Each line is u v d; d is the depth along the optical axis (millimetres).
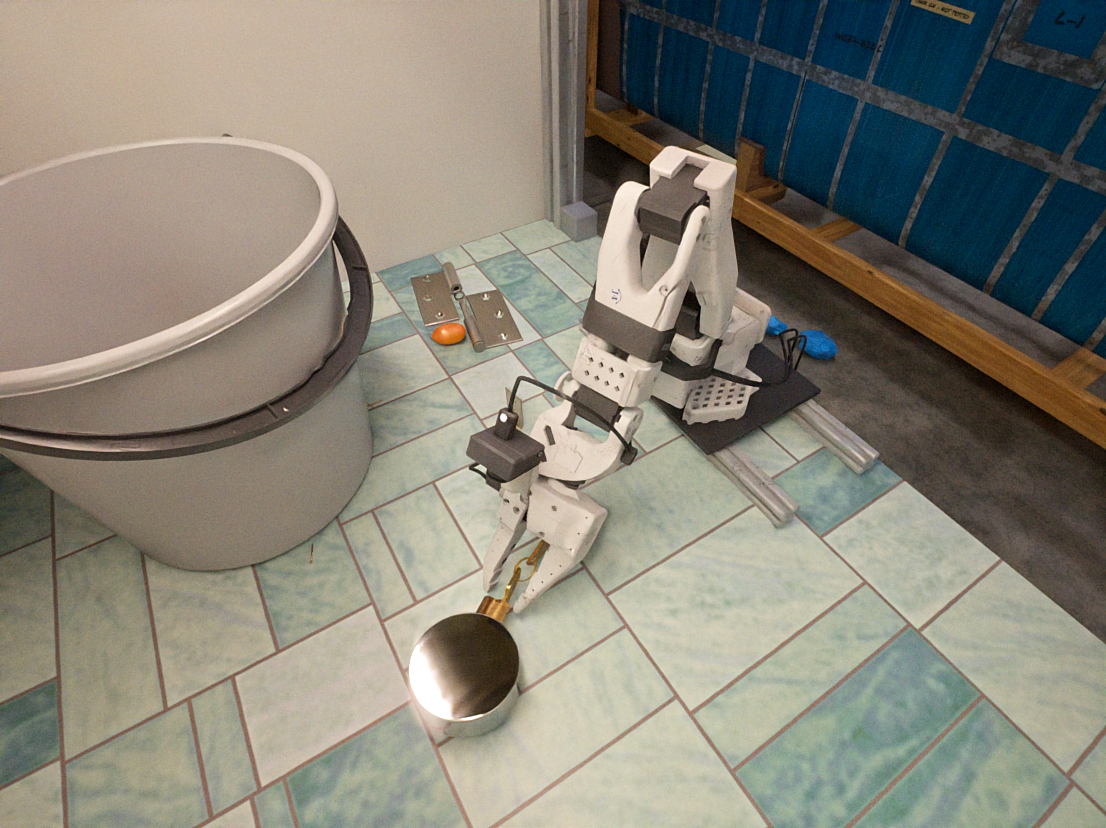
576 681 408
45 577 460
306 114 592
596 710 395
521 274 745
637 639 429
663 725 389
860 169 1768
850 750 378
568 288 725
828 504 509
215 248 503
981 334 1578
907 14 1484
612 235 367
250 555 451
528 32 660
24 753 374
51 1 444
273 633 431
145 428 320
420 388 605
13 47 448
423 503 509
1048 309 1493
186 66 515
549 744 381
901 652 421
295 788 363
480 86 670
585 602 448
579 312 692
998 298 1601
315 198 421
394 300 708
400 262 759
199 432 323
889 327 2012
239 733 385
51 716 390
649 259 424
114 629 432
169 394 313
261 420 345
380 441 557
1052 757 374
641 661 418
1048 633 430
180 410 324
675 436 561
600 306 384
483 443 356
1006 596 450
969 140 1481
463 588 456
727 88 2065
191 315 532
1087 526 1470
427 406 588
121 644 424
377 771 370
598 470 398
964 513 1498
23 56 455
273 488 412
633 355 378
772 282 2191
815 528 492
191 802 357
